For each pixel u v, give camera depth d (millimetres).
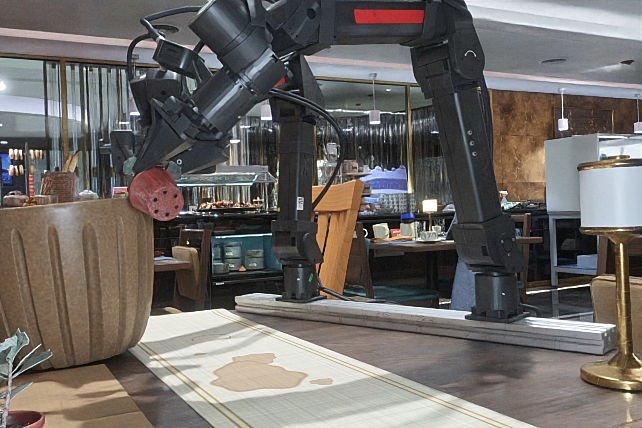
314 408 635
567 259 7363
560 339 852
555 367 763
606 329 829
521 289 3863
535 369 757
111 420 610
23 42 5156
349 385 713
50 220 792
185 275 3105
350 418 601
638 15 5961
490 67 6853
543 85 7863
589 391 663
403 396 663
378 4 794
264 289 5635
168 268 2652
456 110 872
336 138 10130
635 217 662
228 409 640
